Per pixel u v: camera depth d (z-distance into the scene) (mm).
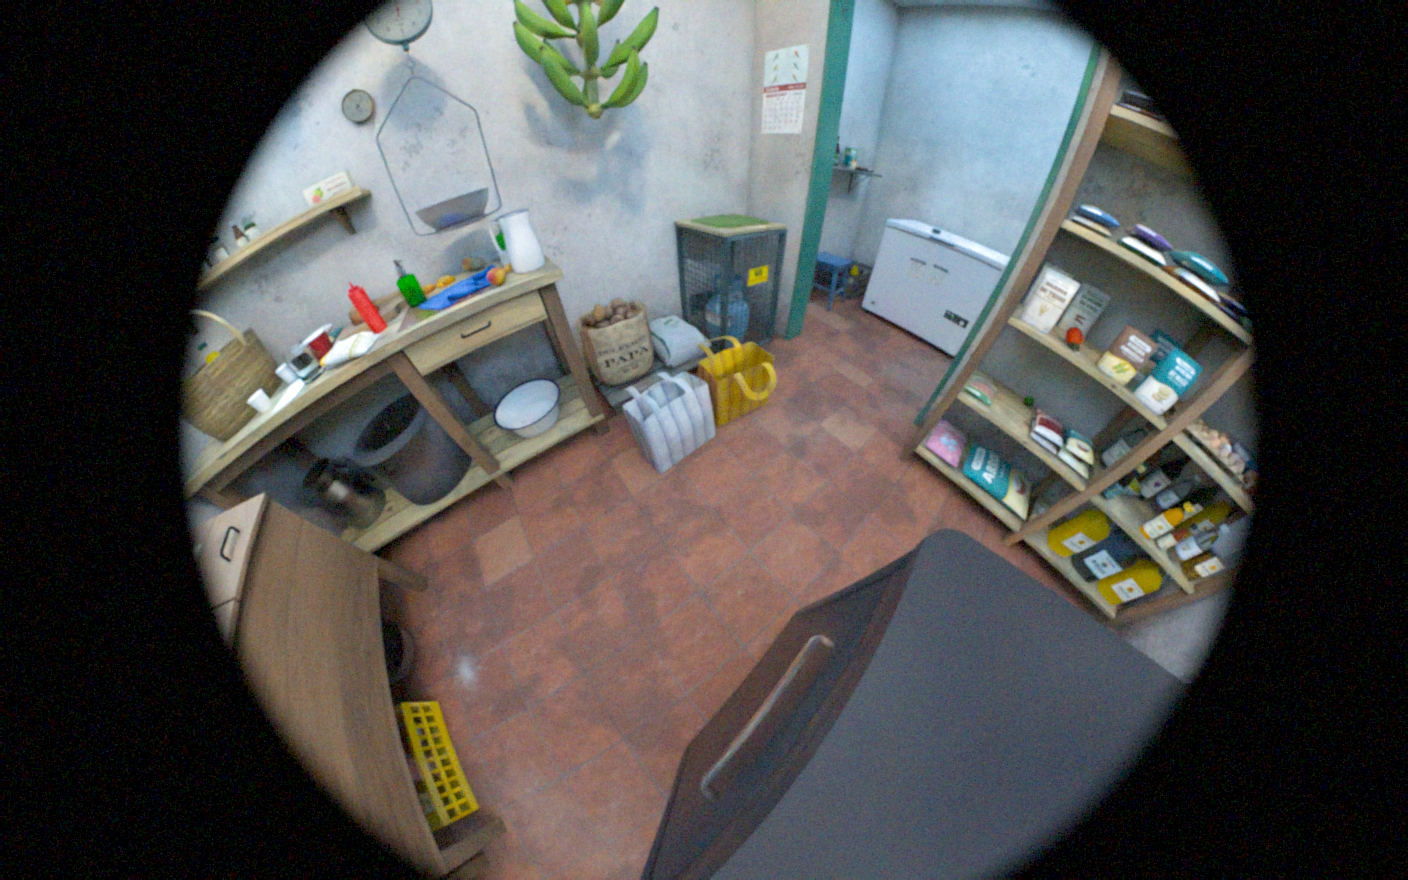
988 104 1135
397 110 447
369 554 652
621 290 1565
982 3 652
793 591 971
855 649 278
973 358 870
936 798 126
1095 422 742
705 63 942
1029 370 917
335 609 419
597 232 1268
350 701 306
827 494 1243
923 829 110
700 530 1135
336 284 620
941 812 116
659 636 864
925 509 1175
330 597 422
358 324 634
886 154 1956
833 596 550
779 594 966
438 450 951
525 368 1453
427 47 367
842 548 1078
